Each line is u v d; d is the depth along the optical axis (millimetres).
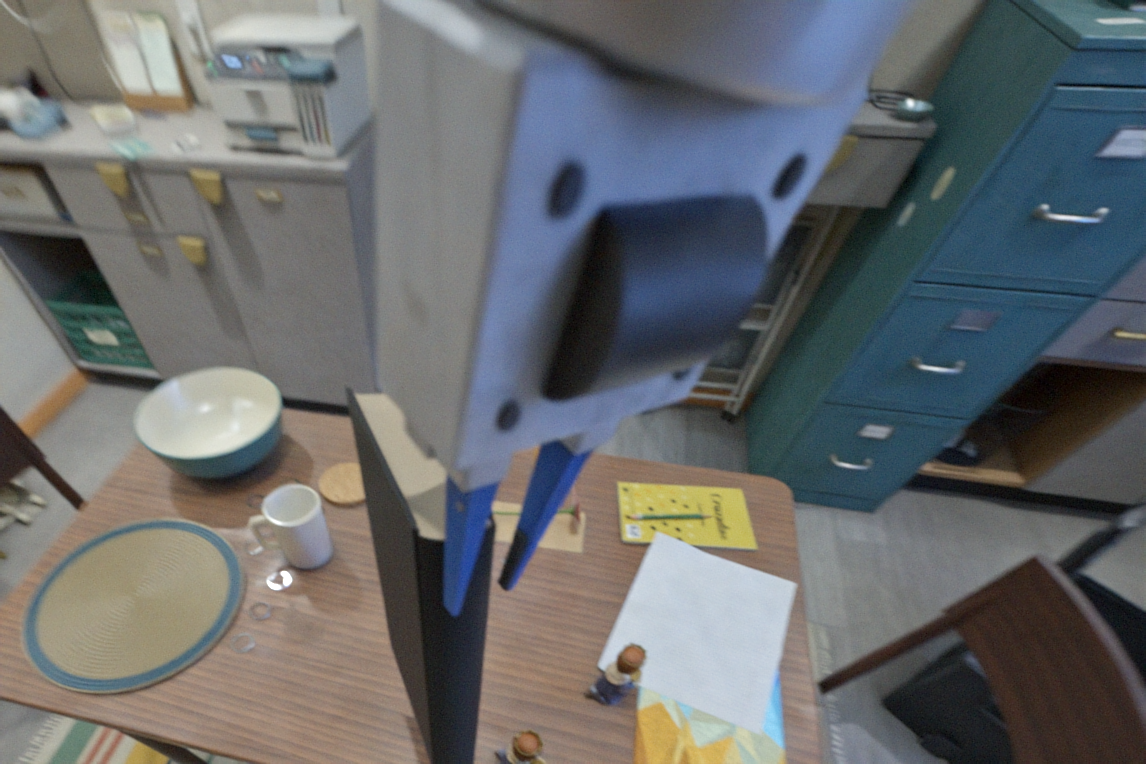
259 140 1345
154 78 1527
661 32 56
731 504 712
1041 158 962
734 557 672
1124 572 1566
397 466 216
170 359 1982
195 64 1521
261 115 1306
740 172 83
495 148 61
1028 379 1678
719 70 57
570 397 94
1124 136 916
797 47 57
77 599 660
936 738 1265
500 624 630
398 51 67
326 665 607
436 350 90
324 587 667
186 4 1411
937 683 1213
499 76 57
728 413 2003
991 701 1132
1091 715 536
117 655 613
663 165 74
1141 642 1200
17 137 1507
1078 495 1608
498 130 60
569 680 588
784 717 558
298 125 1294
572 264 79
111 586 669
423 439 110
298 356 1829
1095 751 523
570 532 701
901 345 1278
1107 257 1055
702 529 690
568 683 586
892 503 1738
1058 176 976
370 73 1445
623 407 120
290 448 809
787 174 87
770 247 102
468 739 325
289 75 1213
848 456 1562
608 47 58
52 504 1856
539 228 71
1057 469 1556
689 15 54
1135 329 1230
